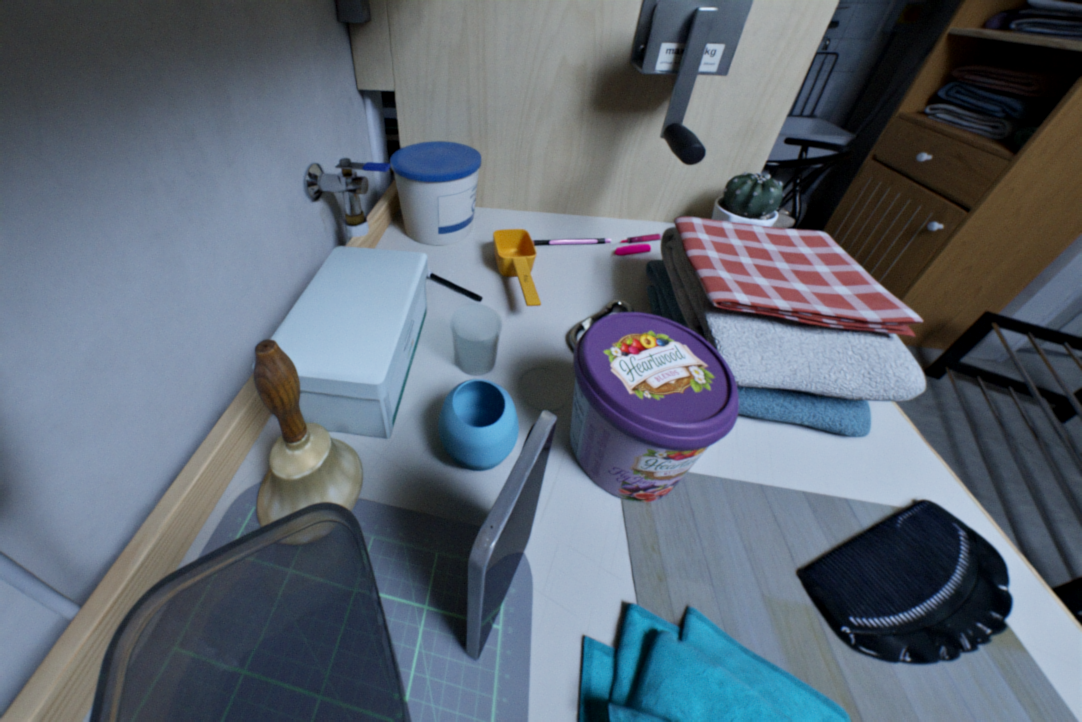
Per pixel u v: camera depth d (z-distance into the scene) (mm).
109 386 285
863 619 252
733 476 331
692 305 397
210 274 371
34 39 225
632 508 310
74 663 214
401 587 269
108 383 285
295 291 518
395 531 296
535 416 377
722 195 635
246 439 343
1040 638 249
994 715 223
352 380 309
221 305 388
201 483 295
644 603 263
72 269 255
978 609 255
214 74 354
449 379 412
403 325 361
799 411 350
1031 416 1334
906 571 271
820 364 330
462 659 240
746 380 331
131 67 280
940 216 1377
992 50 1420
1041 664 240
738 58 530
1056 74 1200
